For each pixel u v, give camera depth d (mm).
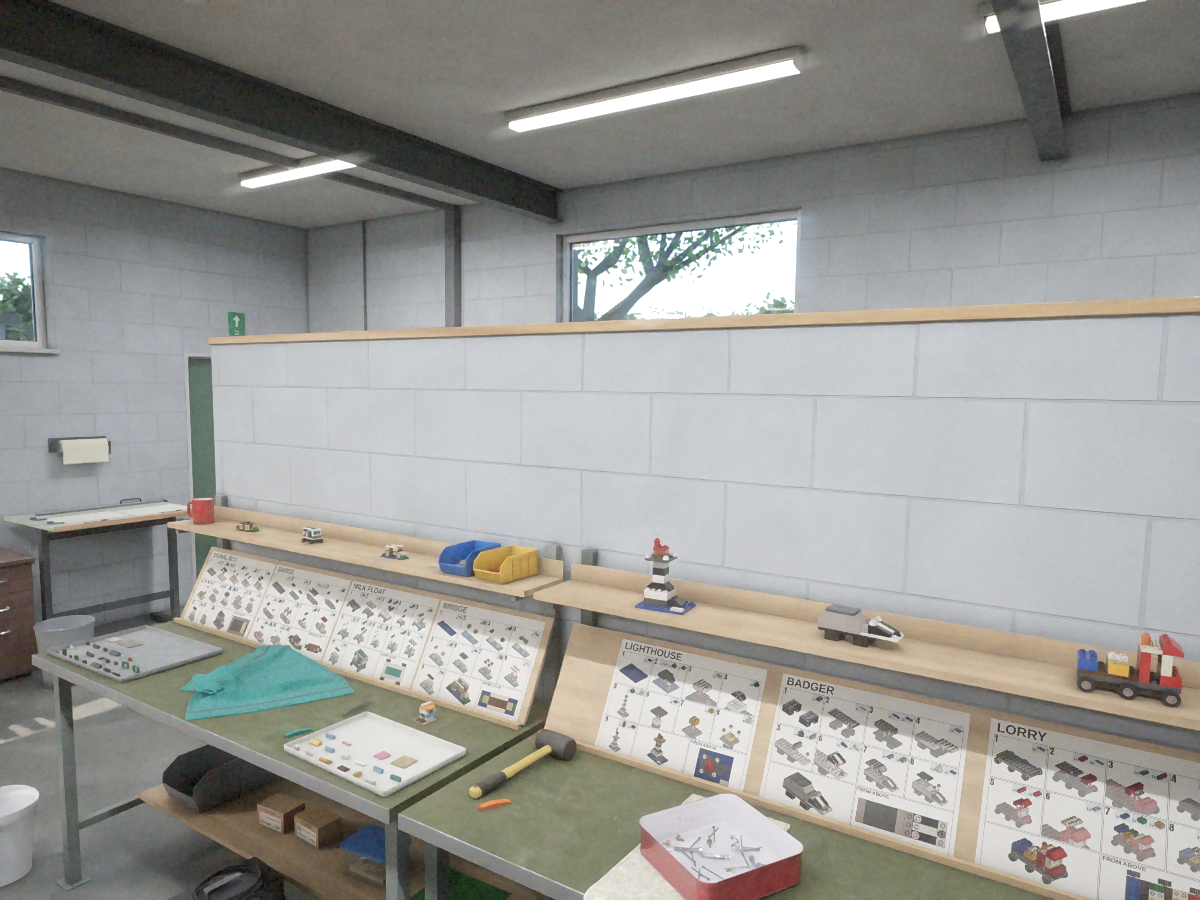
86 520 5182
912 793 1695
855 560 1868
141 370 6006
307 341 2903
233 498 3235
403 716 2284
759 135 4325
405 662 2517
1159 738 1566
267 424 3073
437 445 2583
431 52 3297
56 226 5467
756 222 4921
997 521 1695
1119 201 3831
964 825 1627
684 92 3502
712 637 2089
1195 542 1511
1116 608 1589
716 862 1589
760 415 1969
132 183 5549
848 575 1879
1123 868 1480
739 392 1995
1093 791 1548
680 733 1993
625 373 2173
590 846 1650
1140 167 3775
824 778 1790
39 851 3052
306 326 7201
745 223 4955
